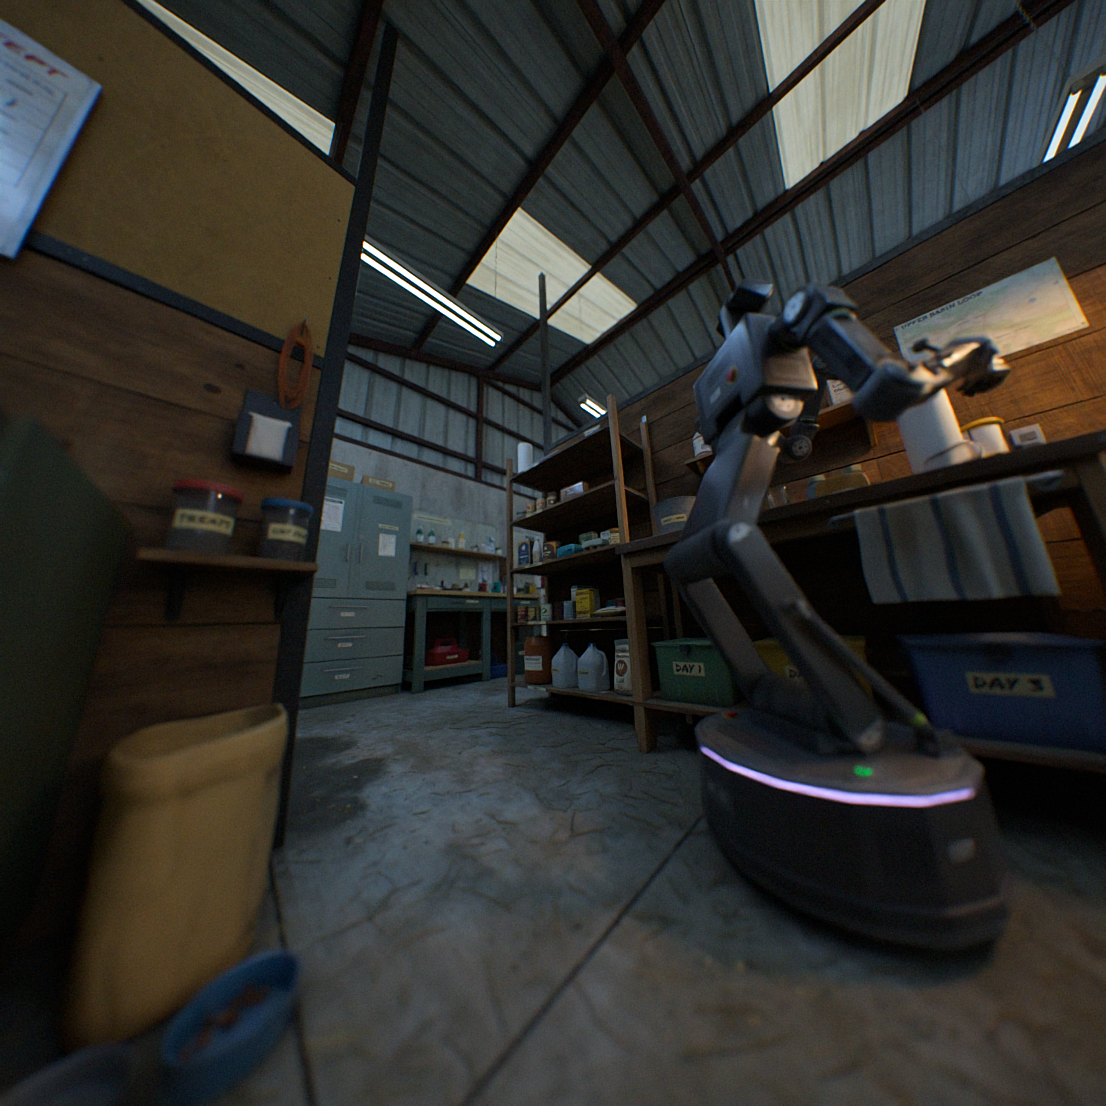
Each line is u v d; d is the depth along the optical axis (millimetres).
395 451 3644
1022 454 705
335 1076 368
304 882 673
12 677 393
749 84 2252
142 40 867
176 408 798
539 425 5559
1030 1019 382
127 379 746
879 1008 406
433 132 2082
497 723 1790
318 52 1647
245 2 1438
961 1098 324
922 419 916
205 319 867
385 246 2743
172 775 461
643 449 2111
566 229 3020
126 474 720
